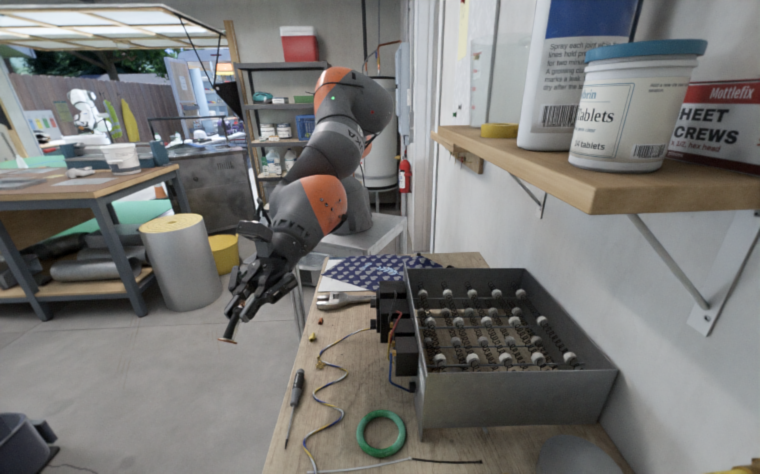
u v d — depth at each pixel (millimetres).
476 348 693
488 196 1022
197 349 1939
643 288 437
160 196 5000
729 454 335
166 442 1410
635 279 450
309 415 553
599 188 204
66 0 3492
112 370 1799
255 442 1402
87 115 3175
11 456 1200
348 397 585
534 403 502
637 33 431
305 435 520
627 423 474
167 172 2557
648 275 428
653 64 206
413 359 520
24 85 4681
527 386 486
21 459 1231
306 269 2397
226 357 1873
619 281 480
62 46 4229
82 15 2799
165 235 2057
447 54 1493
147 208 3808
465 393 486
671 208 212
